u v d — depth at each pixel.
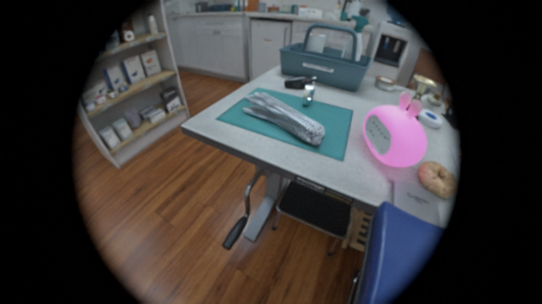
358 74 0.532
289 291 0.739
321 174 0.310
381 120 0.312
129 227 0.914
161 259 0.809
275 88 0.580
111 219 0.935
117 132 1.202
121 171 1.217
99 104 0.984
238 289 0.739
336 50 0.693
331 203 0.837
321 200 0.849
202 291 0.722
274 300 0.710
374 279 0.151
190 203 1.059
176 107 1.579
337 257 0.851
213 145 0.390
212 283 0.751
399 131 0.274
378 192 0.283
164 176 1.204
